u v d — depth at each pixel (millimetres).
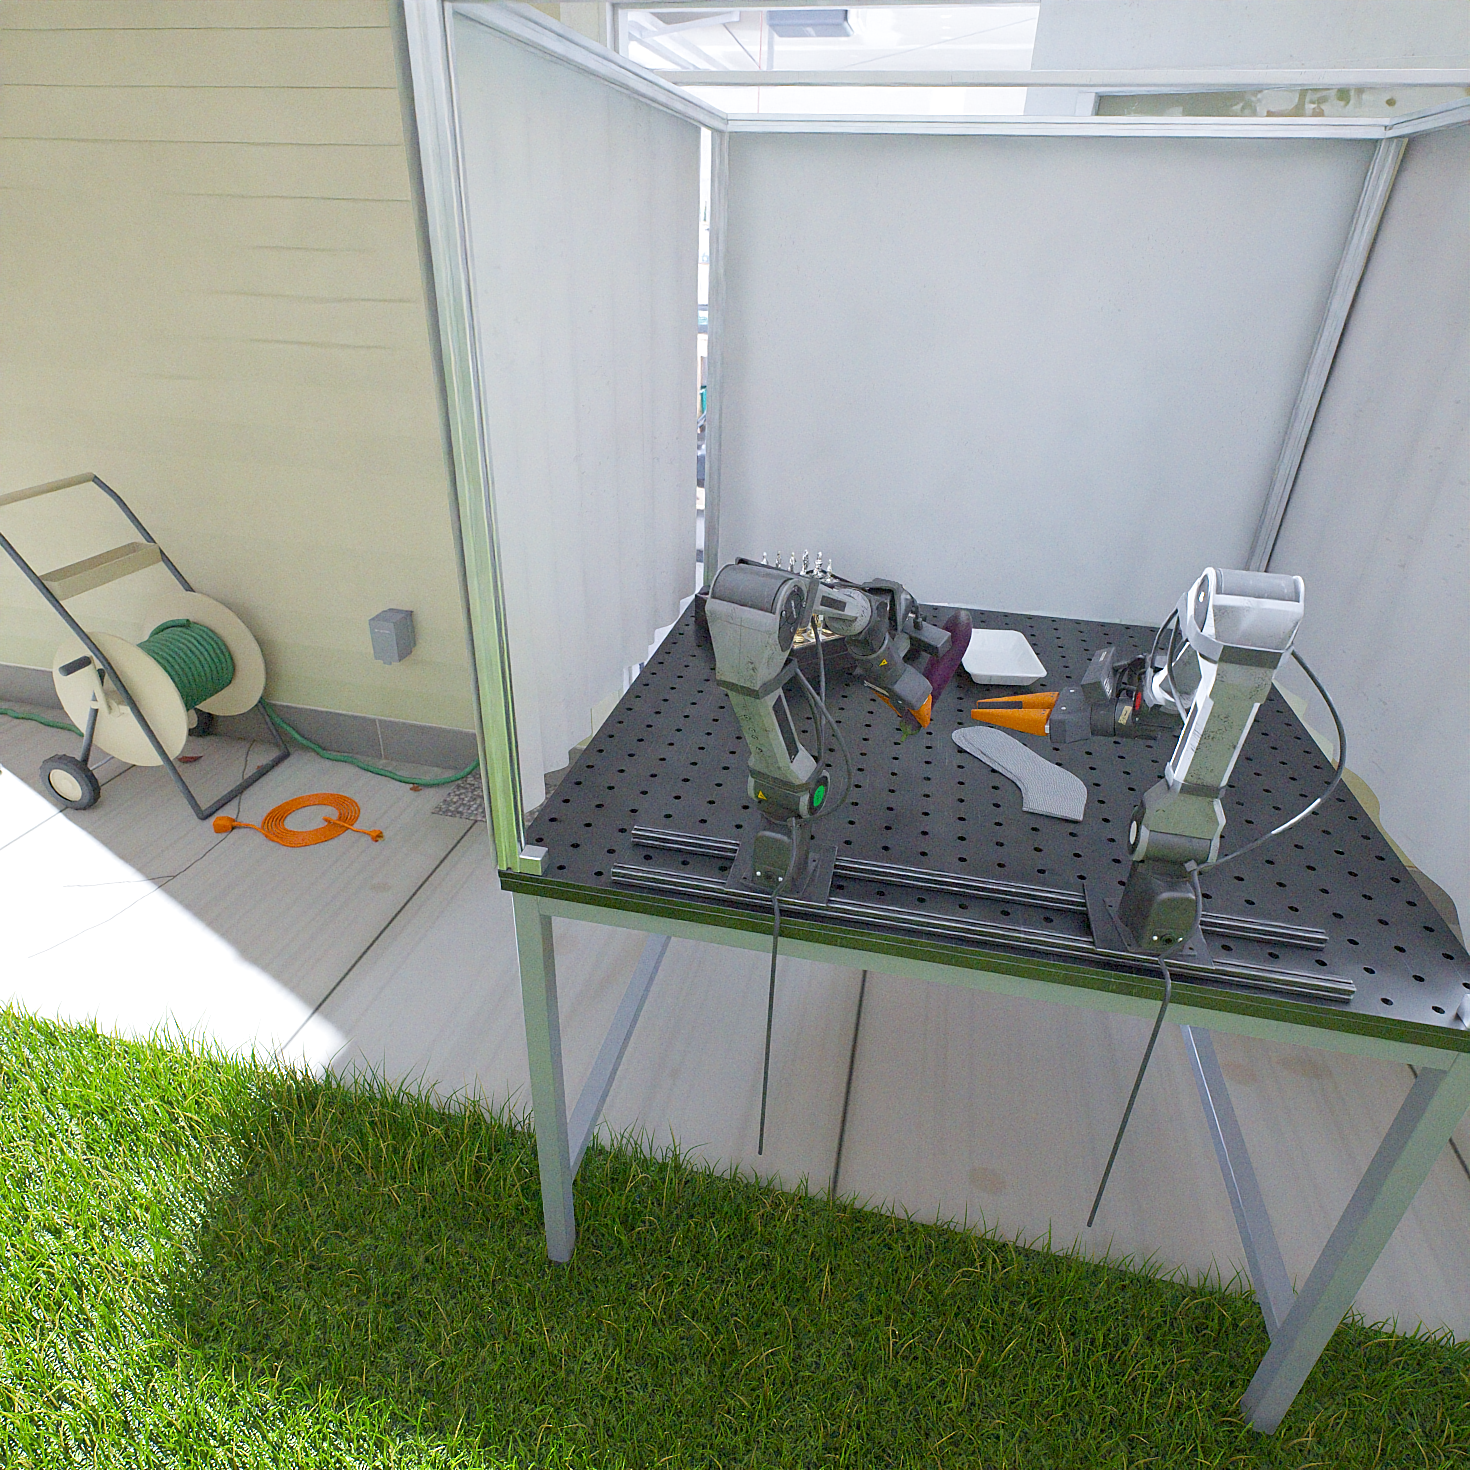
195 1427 1396
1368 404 1594
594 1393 1422
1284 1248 1692
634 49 4753
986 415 1934
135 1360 1450
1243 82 1260
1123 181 1702
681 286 1774
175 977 2210
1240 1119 1938
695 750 1496
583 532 1456
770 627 889
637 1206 1727
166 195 2413
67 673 2482
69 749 3128
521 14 920
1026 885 1175
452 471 977
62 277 2583
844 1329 1545
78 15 2257
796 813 1109
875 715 1623
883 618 1163
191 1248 1635
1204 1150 1870
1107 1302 1545
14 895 2458
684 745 1510
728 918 1159
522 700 1248
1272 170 1647
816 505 2107
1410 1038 1027
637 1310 1562
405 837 2737
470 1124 1811
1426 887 2487
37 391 2772
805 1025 2132
